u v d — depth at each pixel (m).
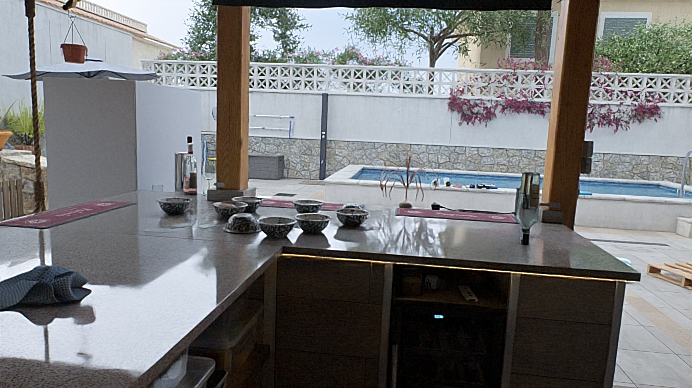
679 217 6.987
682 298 4.145
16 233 1.726
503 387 1.709
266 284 1.717
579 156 2.358
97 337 0.948
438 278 1.859
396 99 11.281
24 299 1.084
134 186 2.943
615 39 12.035
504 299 1.747
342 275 1.733
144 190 2.861
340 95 11.440
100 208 2.231
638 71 11.260
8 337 0.932
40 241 1.633
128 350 0.901
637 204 7.107
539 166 11.044
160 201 2.160
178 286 1.255
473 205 7.423
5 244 1.578
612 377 1.654
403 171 10.518
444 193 7.456
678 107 10.514
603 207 7.176
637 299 4.068
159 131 3.169
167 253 1.556
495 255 1.711
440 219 2.350
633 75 10.578
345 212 2.182
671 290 4.351
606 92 10.802
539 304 1.654
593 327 1.641
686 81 10.491
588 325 1.642
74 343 0.919
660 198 7.198
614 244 6.115
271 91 11.599
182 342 0.965
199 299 1.171
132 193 2.731
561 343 1.663
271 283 1.714
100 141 2.930
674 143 10.623
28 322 1.002
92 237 1.716
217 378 1.411
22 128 10.764
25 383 0.777
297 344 1.793
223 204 2.110
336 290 1.744
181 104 3.454
